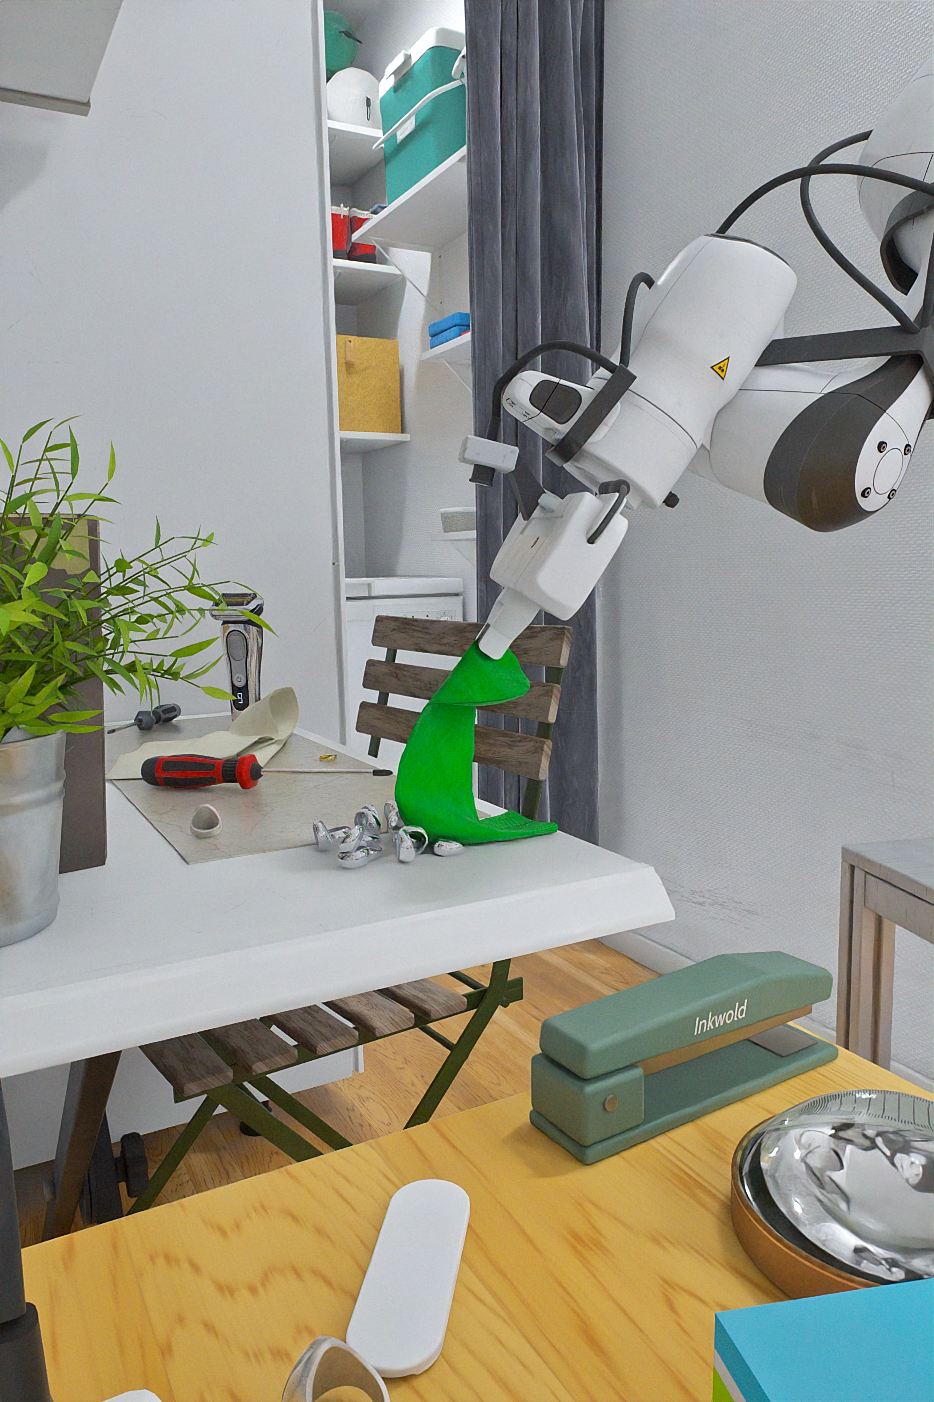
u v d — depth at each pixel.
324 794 0.877
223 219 1.345
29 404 1.258
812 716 1.716
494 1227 0.328
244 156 1.349
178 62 1.297
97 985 0.493
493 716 2.084
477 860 0.677
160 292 1.317
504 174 1.955
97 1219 0.942
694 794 2.001
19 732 0.604
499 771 2.105
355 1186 0.351
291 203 1.386
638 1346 0.277
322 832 0.698
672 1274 0.304
